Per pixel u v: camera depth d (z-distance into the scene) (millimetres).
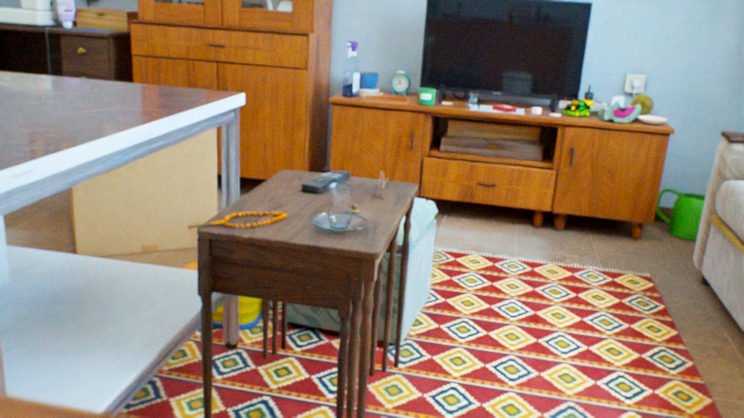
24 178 926
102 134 1131
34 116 1246
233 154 1714
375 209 1463
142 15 3215
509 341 2021
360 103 3043
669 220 3165
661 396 1777
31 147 1014
